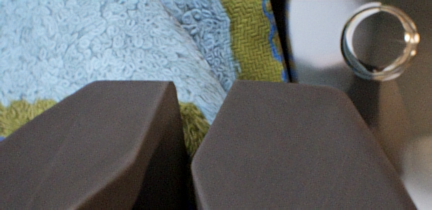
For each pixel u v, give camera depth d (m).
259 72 0.210
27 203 0.127
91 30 0.185
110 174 0.132
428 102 0.208
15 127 0.195
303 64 0.213
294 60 0.214
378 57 0.195
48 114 0.148
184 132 0.166
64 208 0.125
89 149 0.138
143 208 0.140
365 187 0.126
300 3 0.213
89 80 0.179
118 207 0.134
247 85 0.151
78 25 0.187
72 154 0.137
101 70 0.178
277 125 0.140
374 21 0.195
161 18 0.185
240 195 0.125
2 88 0.195
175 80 0.172
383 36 0.194
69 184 0.130
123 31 0.182
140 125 0.143
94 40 0.183
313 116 0.142
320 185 0.127
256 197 0.125
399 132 0.209
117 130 0.142
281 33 0.214
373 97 0.209
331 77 0.211
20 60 0.195
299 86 0.150
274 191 0.126
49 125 0.145
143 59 0.177
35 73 0.190
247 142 0.137
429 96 0.208
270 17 0.208
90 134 0.141
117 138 0.140
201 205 0.125
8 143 0.141
